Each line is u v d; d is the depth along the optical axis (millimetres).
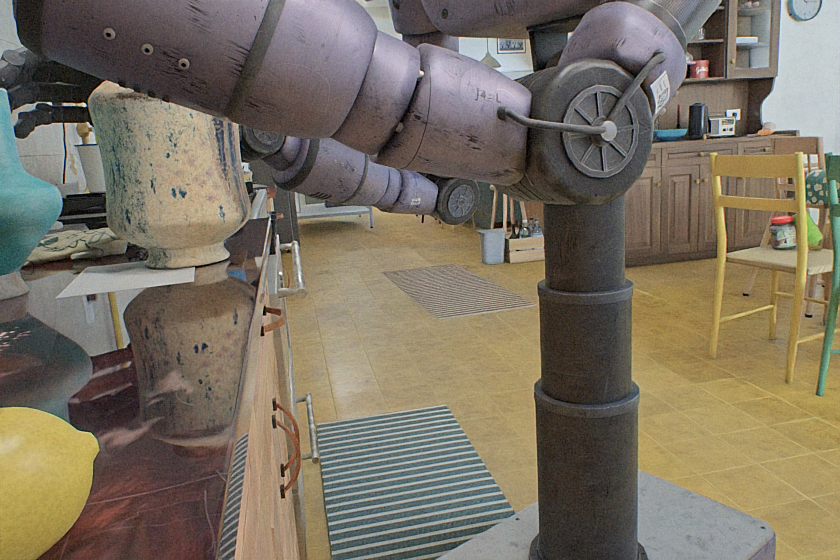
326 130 456
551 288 1014
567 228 967
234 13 386
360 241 6784
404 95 453
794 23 5113
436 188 1353
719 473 1905
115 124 679
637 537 1102
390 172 1290
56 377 395
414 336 3406
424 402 2548
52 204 636
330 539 1696
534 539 1192
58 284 693
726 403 2372
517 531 1230
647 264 4782
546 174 497
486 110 473
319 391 2729
